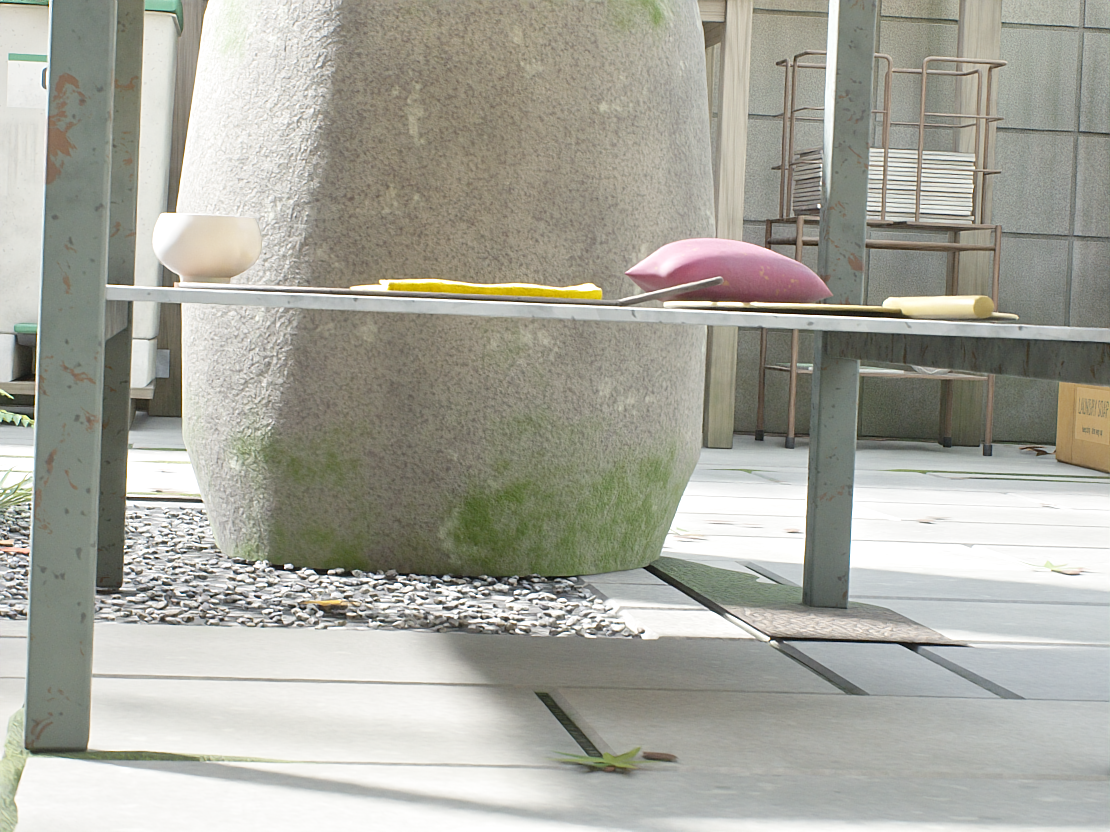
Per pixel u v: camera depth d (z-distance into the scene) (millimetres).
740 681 1815
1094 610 2365
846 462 2262
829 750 1539
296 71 2414
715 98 5409
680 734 1573
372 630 2031
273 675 1747
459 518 2400
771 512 3347
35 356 5270
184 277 2093
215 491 2484
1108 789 1451
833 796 1394
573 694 1716
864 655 1980
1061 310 5512
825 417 2258
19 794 1305
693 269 2092
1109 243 5519
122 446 2190
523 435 2397
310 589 2245
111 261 2183
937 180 4967
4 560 2438
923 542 3016
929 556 2839
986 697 1793
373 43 2379
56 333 1411
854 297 2257
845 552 2265
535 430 2400
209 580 2336
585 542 2457
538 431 2400
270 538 2440
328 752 1468
